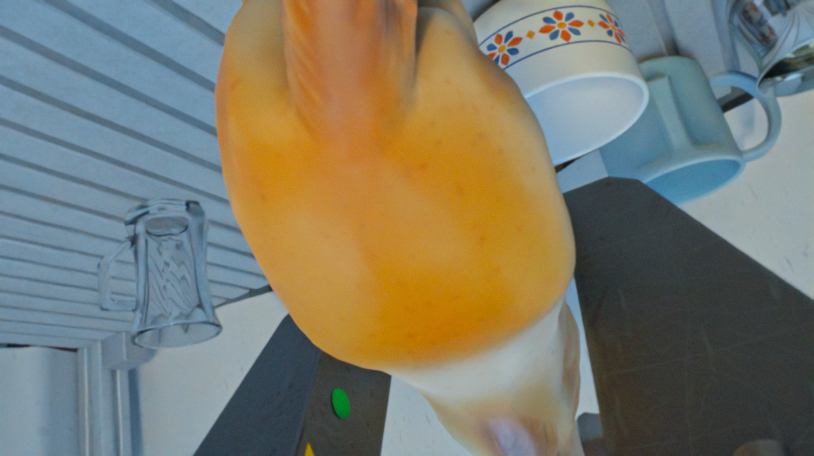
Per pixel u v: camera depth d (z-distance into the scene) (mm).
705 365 88
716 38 482
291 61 83
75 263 603
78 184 484
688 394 86
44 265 599
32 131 424
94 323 760
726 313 93
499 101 94
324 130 85
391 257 93
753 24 371
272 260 100
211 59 387
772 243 556
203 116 437
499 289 98
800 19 352
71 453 793
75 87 386
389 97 82
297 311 106
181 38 367
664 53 485
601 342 100
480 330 103
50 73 371
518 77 357
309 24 78
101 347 818
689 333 94
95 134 431
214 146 473
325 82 80
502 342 110
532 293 102
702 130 457
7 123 410
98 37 353
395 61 83
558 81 347
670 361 92
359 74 80
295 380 133
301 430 121
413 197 89
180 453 786
